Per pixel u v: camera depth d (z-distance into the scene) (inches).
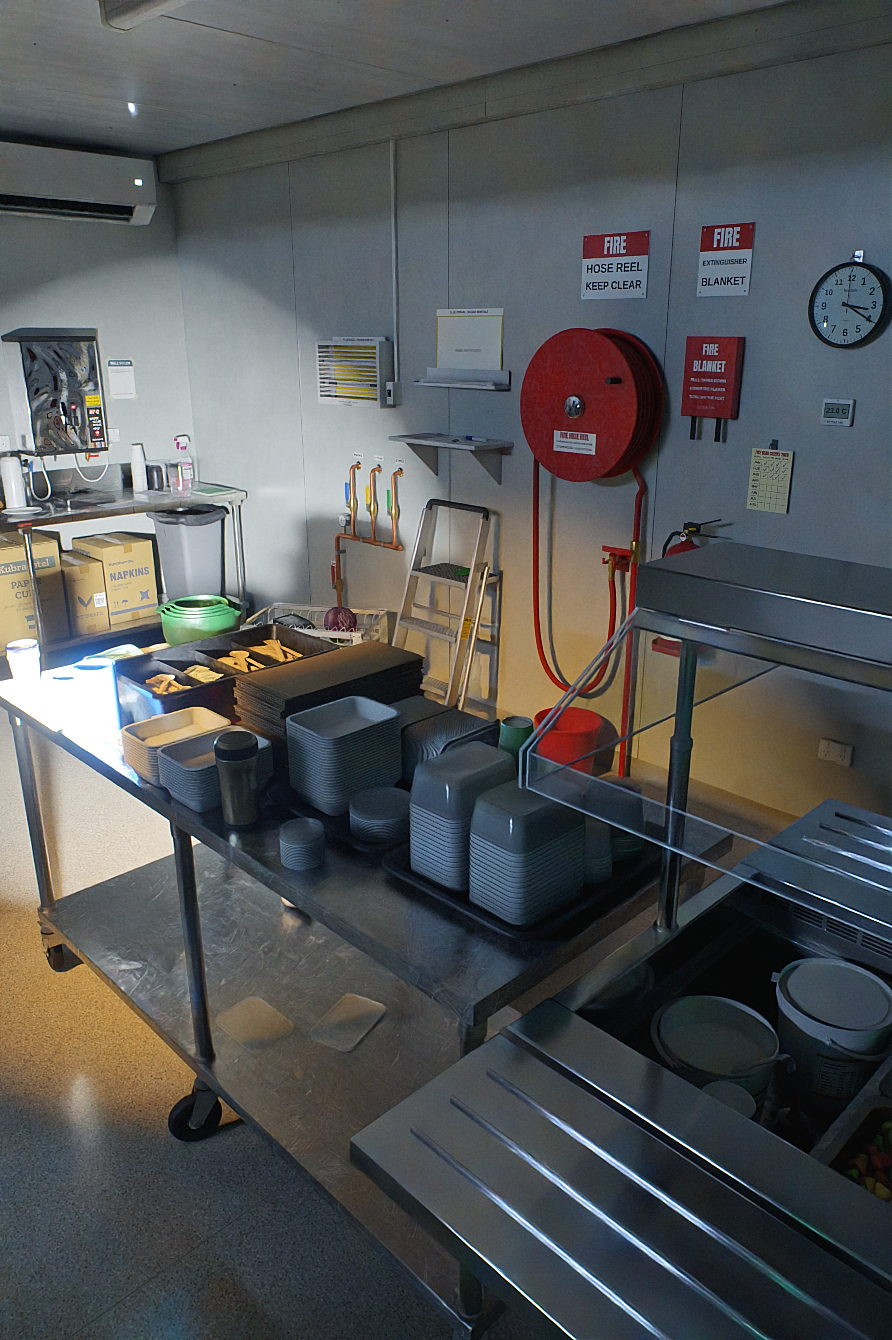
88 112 168.98
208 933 104.26
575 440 142.73
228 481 227.06
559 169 142.98
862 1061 59.13
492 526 169.62
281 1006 93.04
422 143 160.64
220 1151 87.35
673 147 129.56
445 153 157.65
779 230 122.09
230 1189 83.49
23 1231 79.55
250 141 186.98
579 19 117.90
